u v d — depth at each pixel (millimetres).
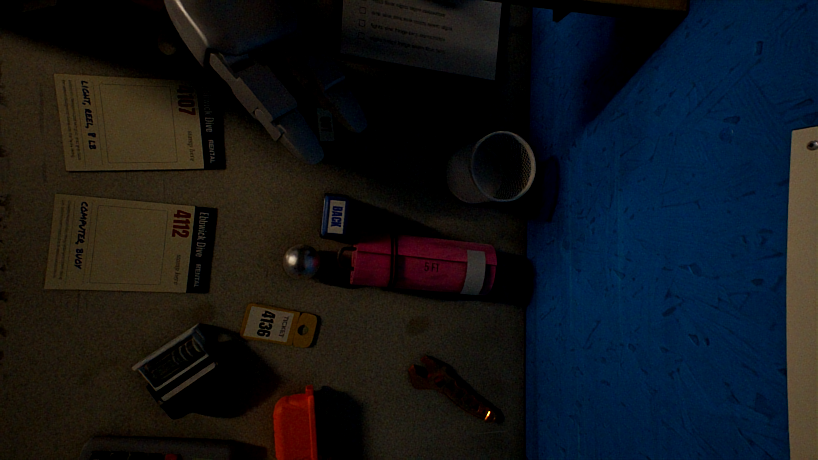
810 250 266
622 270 420
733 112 317
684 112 355
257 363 513
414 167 556
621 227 421
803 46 278
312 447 499
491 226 585
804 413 271
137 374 483
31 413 461
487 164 579
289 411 493
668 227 368
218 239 499
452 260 511
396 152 549
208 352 474
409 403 562
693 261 346
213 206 497
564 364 514
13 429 458
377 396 551
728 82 321
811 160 266
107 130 468
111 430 478
